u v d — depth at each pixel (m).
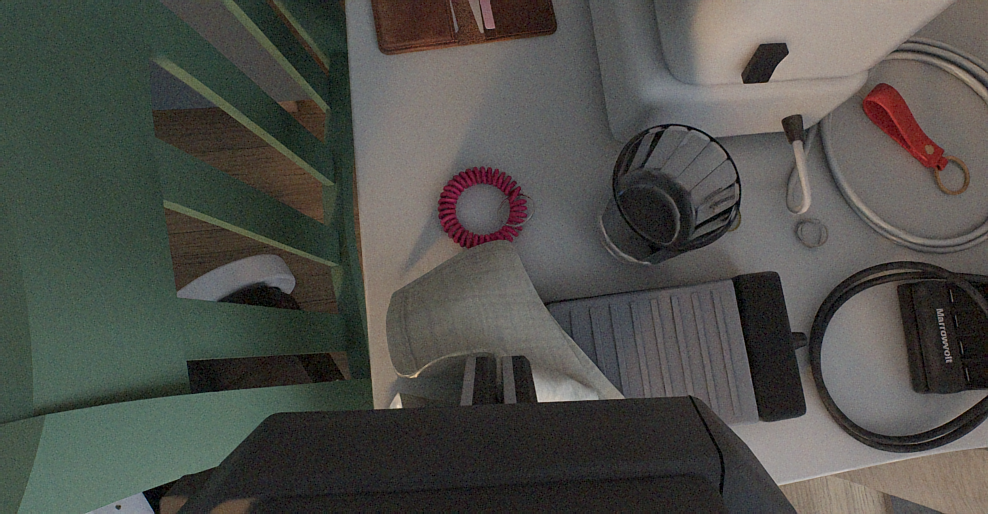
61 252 0.211
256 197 0.374
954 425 0.357
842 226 0.393
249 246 1.050
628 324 0.325
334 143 0.525
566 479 0.098
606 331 0.325
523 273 0.328
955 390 0.353
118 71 0.269
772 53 0.259
